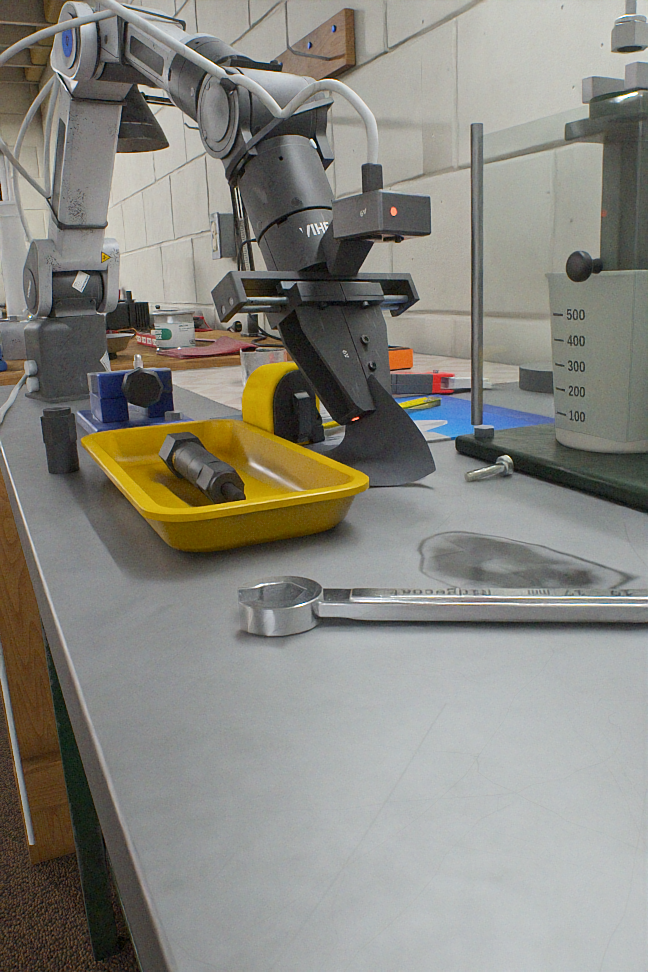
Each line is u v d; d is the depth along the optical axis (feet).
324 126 1.763
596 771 0.627
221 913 0.498
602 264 1.339
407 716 0.720
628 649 0.829
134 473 1.676
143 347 5.374
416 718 0.717
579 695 0.743
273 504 1.150
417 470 1.524
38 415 2.581
